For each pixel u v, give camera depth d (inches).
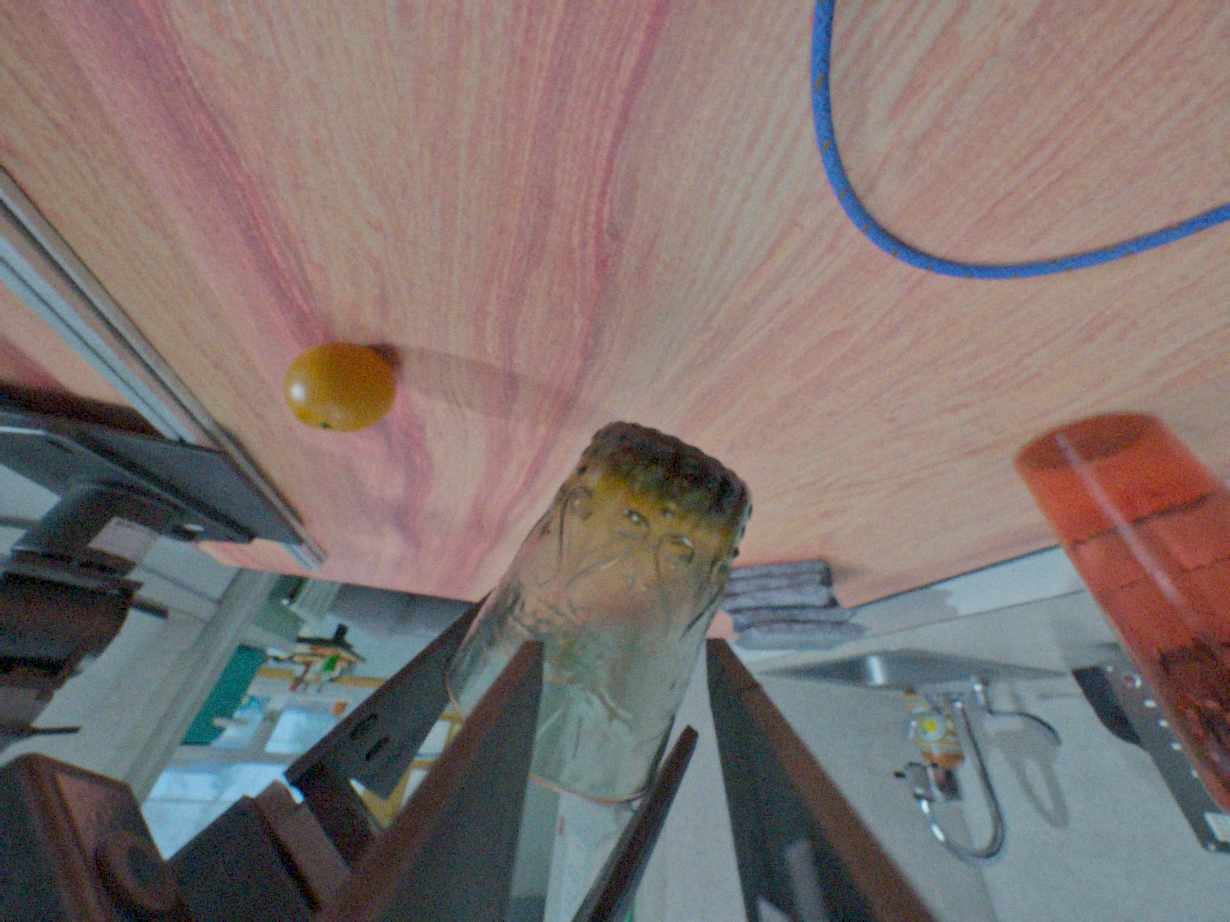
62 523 11.35
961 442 10.32
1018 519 13.32
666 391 9.51
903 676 34.44
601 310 7.81
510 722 2.48
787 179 5.82
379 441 12.02
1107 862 28.42
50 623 10.23
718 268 6.97
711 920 27.19
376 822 4.72
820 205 6.07
